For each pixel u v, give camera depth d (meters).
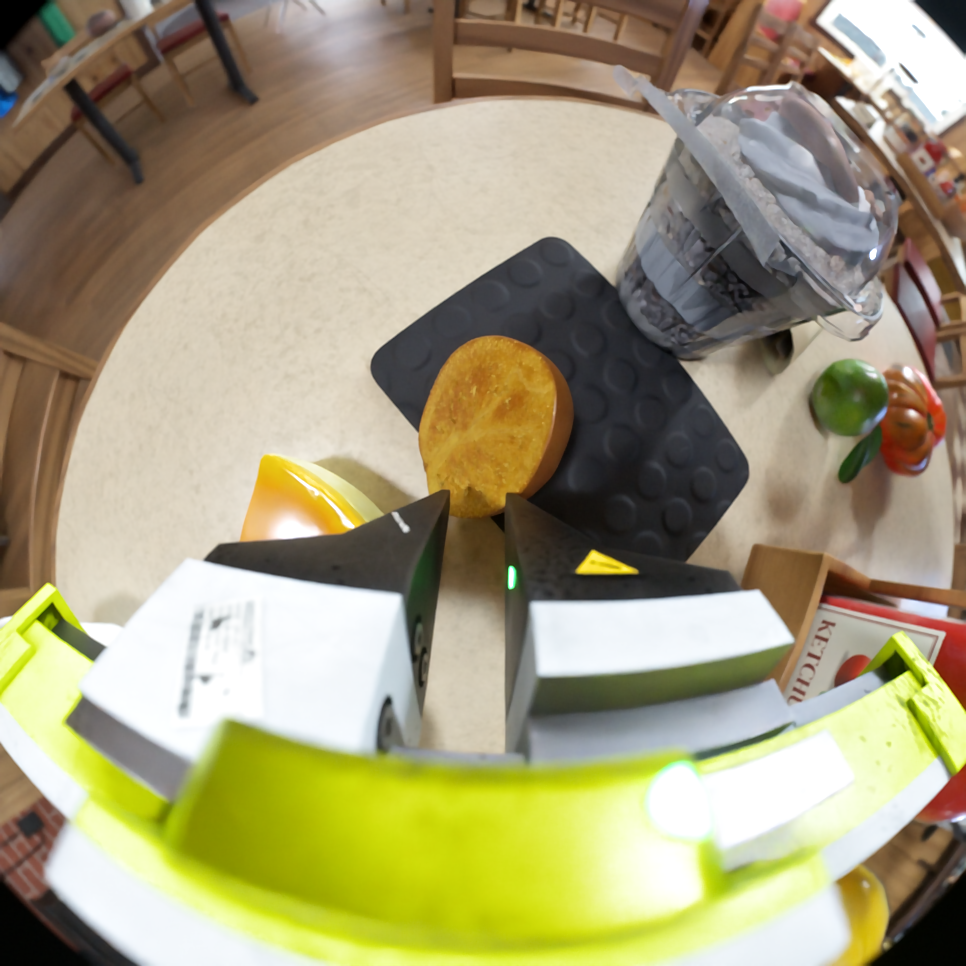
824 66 0.913
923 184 0.319
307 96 1.022
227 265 0.164
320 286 0.167
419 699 0.057
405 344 0.164
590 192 0.187
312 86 1.032
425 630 0.064
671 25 0.223
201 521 0.152
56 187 0.866
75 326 0.845
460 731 0.153
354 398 0.164
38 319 0.820
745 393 0.183
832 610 0.112
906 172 0.351
